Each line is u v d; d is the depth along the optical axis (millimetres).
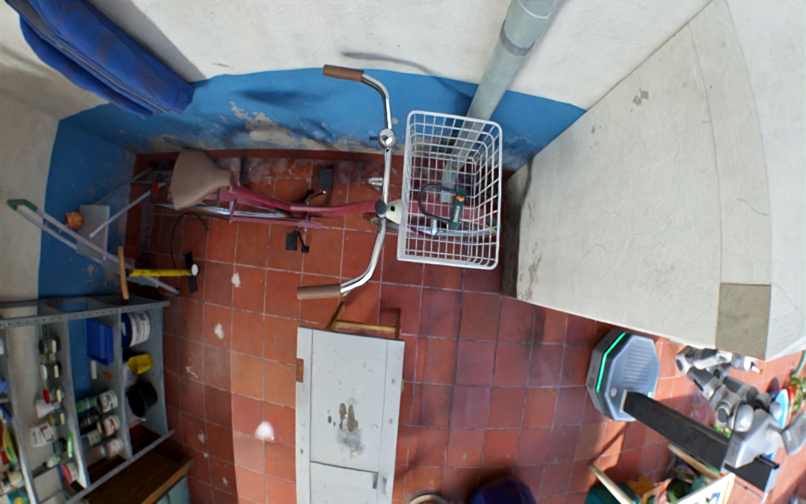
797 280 181
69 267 1084
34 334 801
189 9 534
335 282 1693
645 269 570
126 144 1383
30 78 496
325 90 975
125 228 1564
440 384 1672
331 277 1696
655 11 393
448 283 1689
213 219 1712
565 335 1673
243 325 1690
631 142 623
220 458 1662
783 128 193
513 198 1573
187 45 667
